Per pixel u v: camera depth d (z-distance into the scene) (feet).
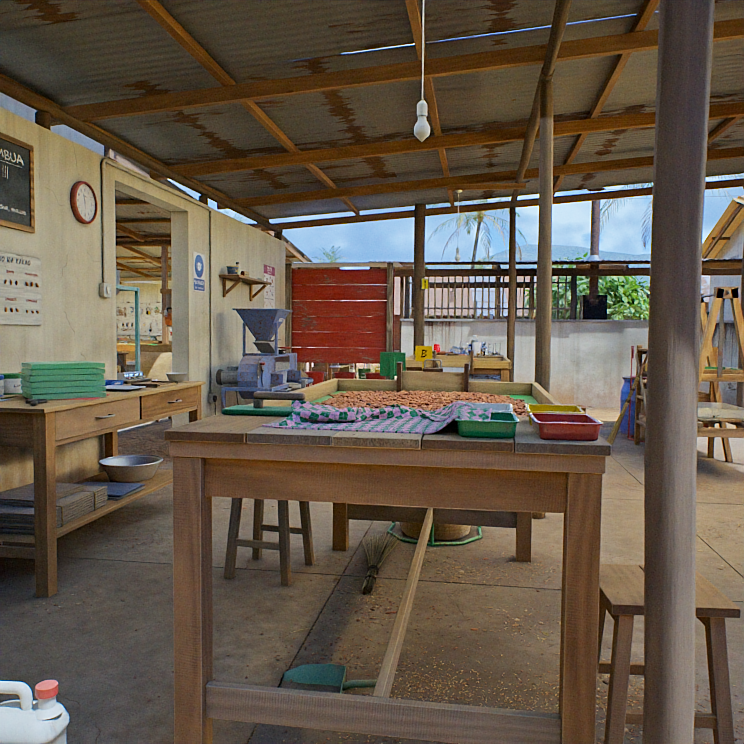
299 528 10.496
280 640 7.923
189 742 5.361
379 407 8.537
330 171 21.269
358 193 22.725
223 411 6.231
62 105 14.335
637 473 17.728
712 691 5.419
